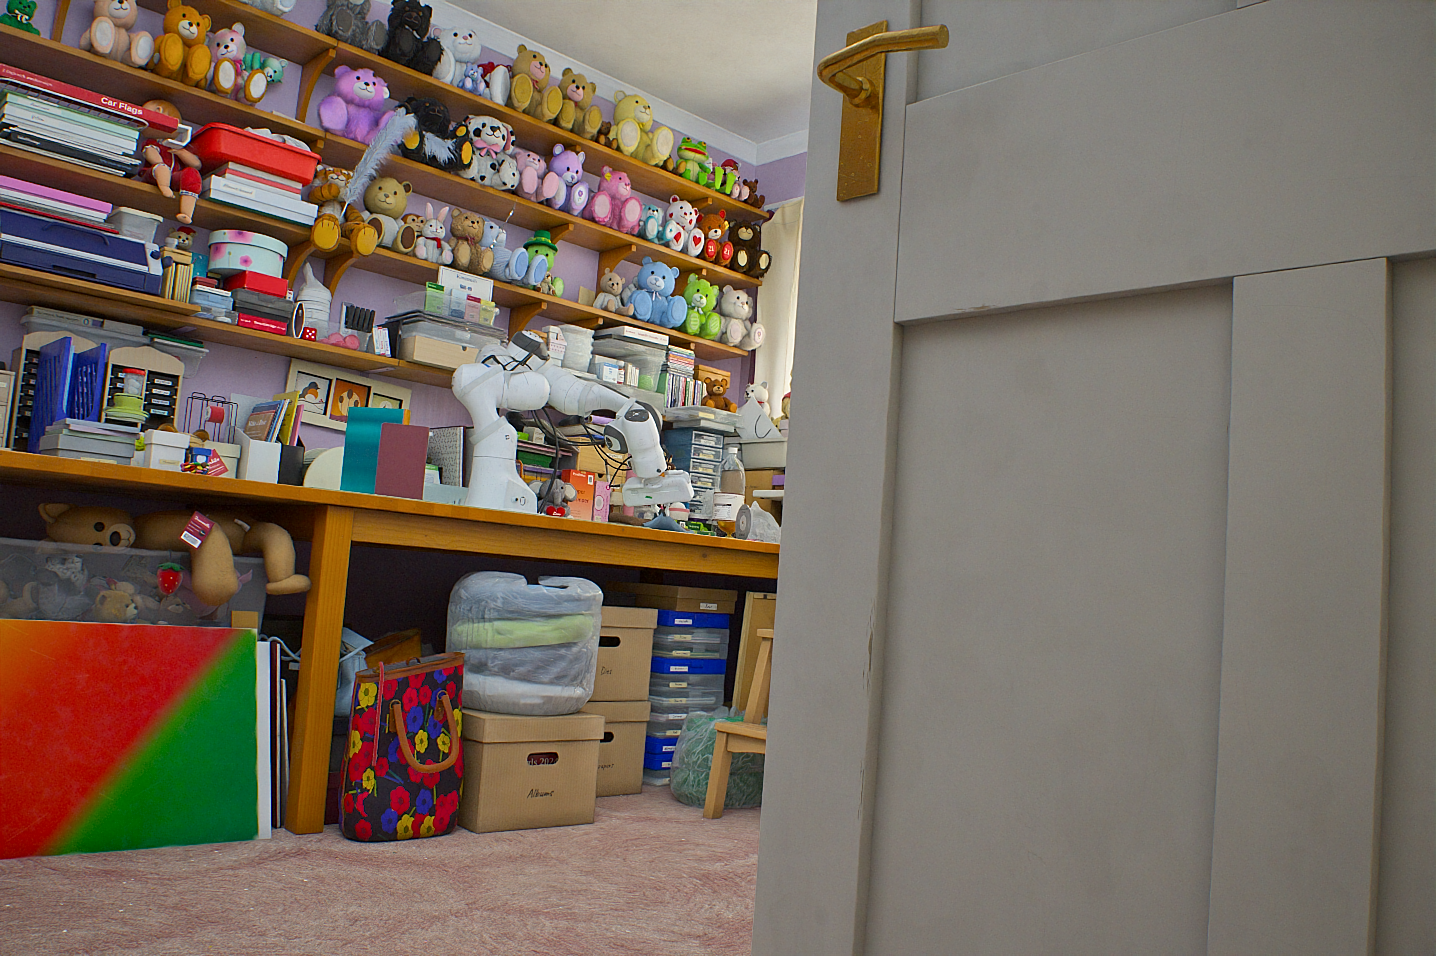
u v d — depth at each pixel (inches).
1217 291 28.63
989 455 32.91
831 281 37.36
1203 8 29.72
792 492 37.47
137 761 87.96
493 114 145.56
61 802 83.33
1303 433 26.21
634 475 149.69
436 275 140.05
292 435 125.54
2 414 104.83
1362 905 24.04
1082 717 29.87
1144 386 29.75
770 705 37.02
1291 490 26.25
